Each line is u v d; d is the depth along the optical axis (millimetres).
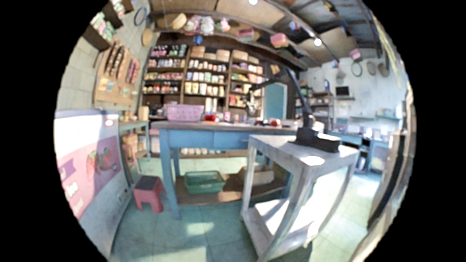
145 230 412
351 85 1660
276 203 682
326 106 2541
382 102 812
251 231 530
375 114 1011
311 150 365
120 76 841
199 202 730
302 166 257
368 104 1245
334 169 270
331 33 1068
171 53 1798
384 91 678
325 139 357
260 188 996
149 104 1995
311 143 447
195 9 1112
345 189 347
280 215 554
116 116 536
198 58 2029
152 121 2072
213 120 829
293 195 267
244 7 1133
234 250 456
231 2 1017
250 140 668
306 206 857
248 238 567
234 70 2481
